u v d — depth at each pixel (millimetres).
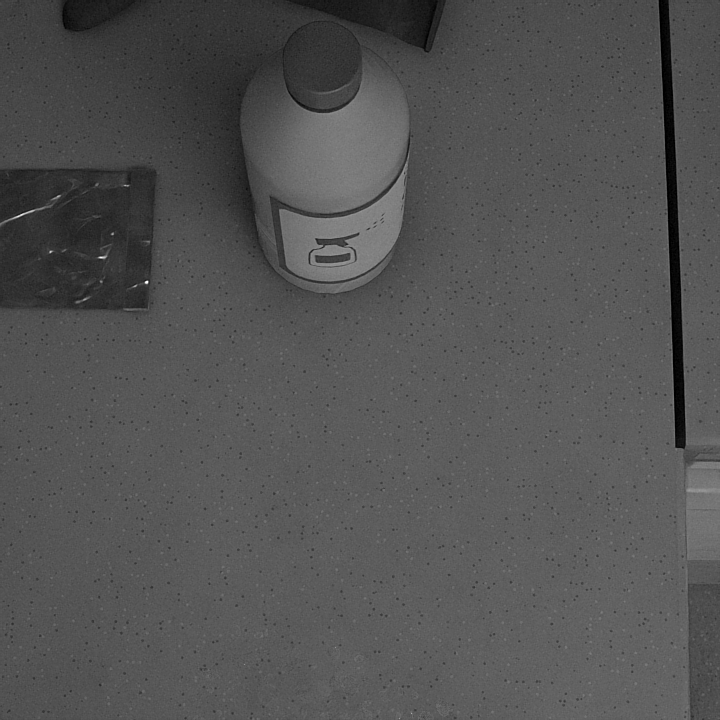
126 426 865
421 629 839
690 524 1130
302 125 707
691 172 903
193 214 895
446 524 853
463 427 866
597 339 878
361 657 835
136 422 866
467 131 908
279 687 831
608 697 831
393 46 921
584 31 924
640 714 828
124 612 840
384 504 855
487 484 858
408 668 834
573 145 906
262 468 860
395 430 865
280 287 885
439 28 924
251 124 730
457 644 837
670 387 872
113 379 872
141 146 905
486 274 887
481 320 881
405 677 833
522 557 849
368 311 882
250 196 898
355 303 883
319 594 843
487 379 873
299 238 794
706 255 891
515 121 910
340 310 882
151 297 883
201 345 877
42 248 888
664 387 872
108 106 911
